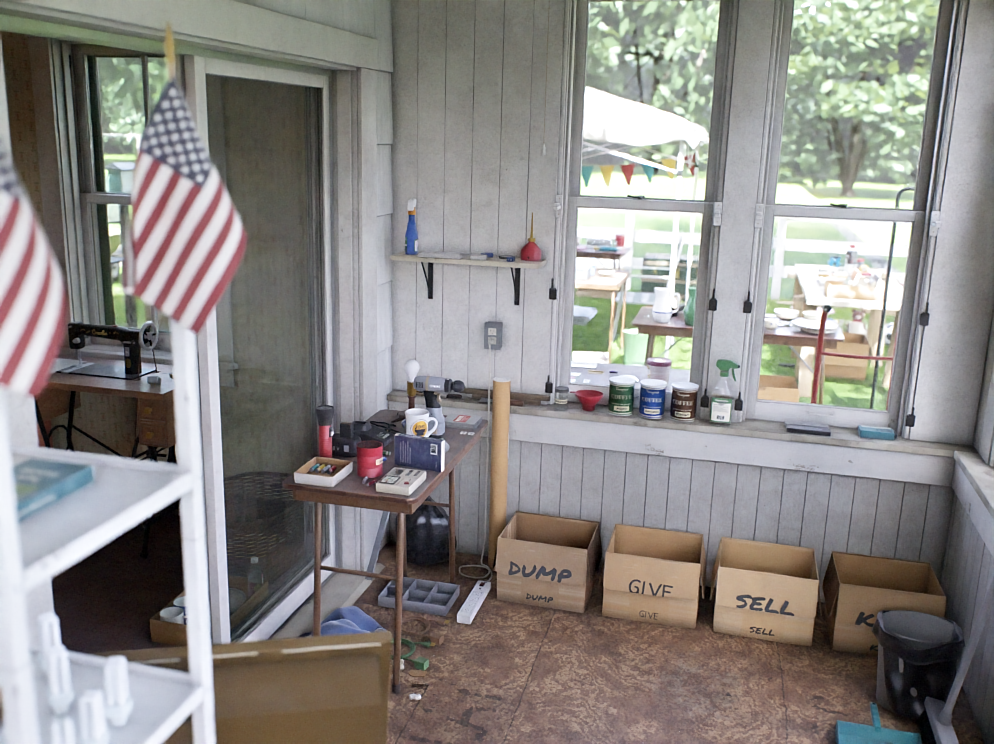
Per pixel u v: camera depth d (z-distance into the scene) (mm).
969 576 3333
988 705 2983
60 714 1425
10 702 1095
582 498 4040
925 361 3612
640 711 3108
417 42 3831
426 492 3035
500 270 3957
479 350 4060
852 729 3000
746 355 3787
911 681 3072
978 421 3588
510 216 3895
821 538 3817
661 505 3958
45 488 1283
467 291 4015
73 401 4381
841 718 3100
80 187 4437
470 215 3938
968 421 3622
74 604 3699
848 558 3711
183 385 1378
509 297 3974
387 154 3922
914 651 3006
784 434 3731
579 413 3929
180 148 1281
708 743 2953
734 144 3611
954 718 3116
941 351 3590
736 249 3696
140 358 4137
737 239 3687
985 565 3153
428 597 3762
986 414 3489
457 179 3917
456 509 4204
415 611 3714
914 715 3078
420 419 3398
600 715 3081
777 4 3471
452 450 3395
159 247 1321
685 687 3251
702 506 3913
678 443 3860
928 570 3646
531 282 3936
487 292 3993
